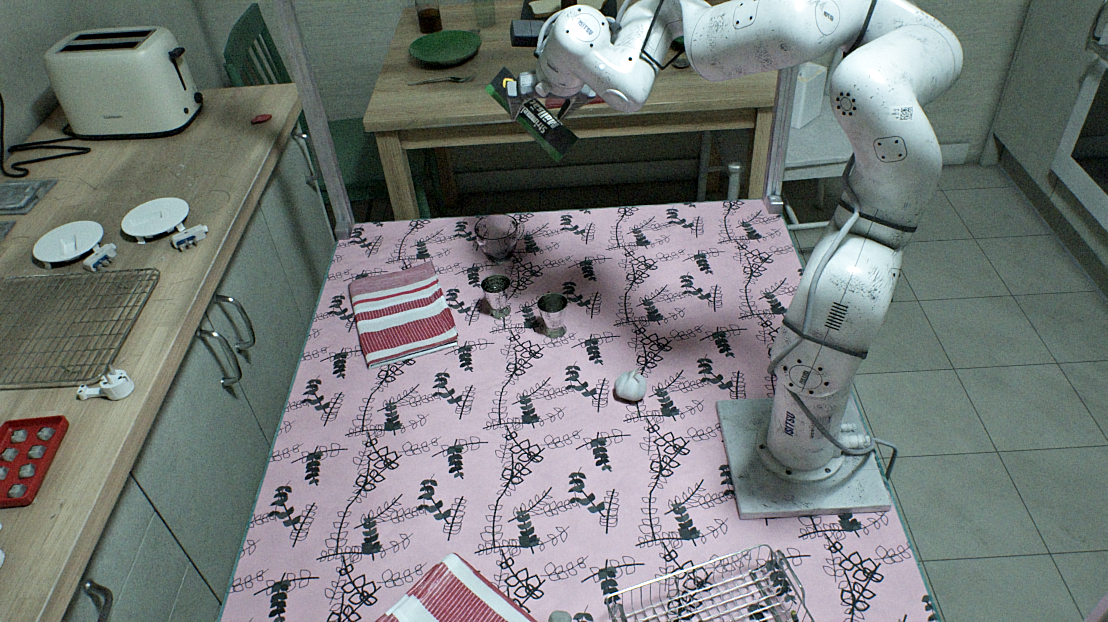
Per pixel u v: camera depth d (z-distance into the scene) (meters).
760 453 1.143
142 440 1.109
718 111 2.069
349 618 1.022
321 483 1.187
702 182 2.797
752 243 1.551
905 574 1.015
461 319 1.442
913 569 1.019
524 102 1.206
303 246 1.927
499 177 3.080
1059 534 1.855
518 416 1.260
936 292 2.516
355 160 2.478
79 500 0.994
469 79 2.170
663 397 1.270
